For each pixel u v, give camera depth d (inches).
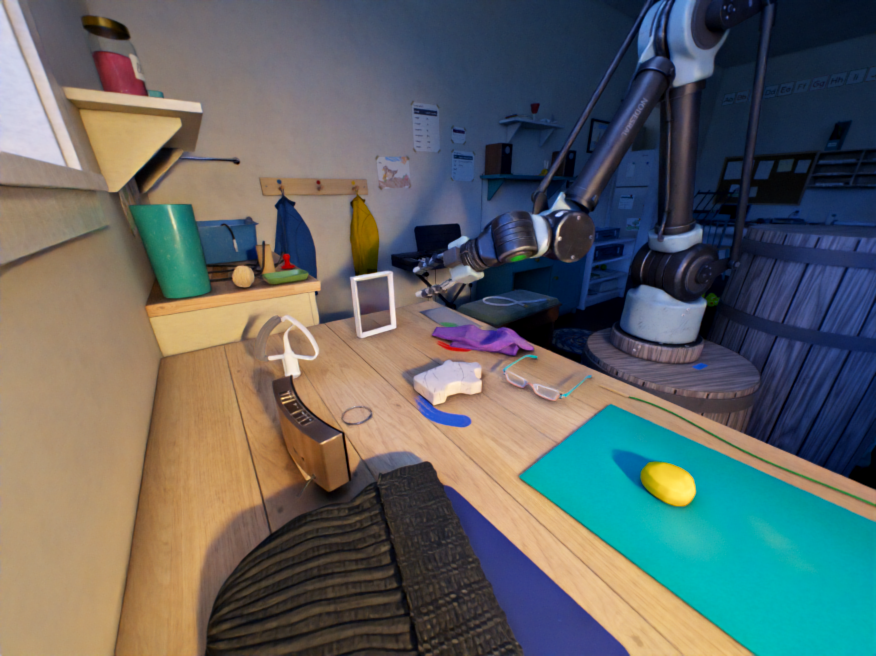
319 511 14.43
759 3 20.71
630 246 141.87
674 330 29.57
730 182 178.96
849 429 30.42
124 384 20.28
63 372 13.48
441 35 83.78
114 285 24.04
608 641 11.52
